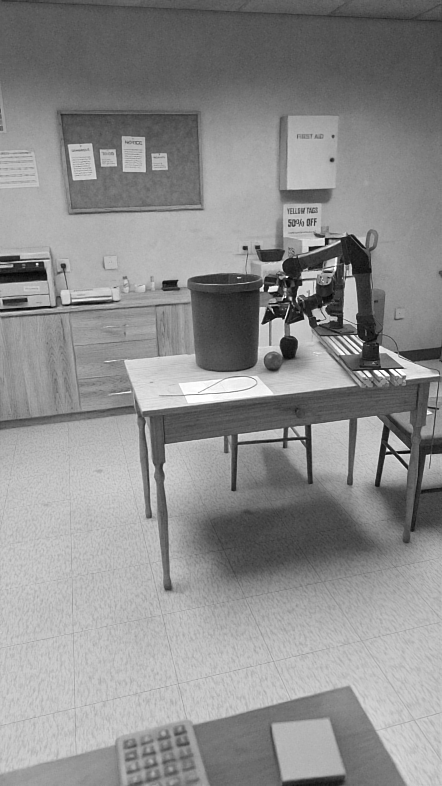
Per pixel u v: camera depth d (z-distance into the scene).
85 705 1.647
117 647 1.853
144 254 3.872
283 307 2.053
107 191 3.668
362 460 3.055
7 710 1.638
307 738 0.718
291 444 3.267
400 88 3.956
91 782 0.682
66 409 3.620
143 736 0.720
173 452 3.210
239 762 0.700
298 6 3.475
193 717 1.600
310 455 2.782
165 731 0.726
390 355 2.328
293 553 2.300
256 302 2.146
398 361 2.247
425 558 2.247
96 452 3.237
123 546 2.377
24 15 3.266
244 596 2.067
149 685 1.708
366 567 2.204
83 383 3.594
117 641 1.878
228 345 2.135
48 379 3.528
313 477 2.892
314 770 0.679
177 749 0.703
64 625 1.953
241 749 0.716
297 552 2.306
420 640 1.846
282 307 2.055
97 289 3.544
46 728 1.580
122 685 1.710
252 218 3.983
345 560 2.249
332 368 2.185
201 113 3.678
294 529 2.460
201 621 1.954
